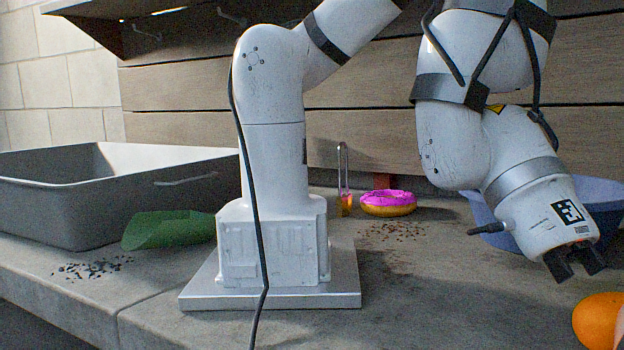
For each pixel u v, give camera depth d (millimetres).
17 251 714
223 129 1200
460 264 589
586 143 728
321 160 1034
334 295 476
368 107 1014
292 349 409
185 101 1267
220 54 1160
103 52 1573
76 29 1646
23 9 1845
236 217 501
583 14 711
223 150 1036
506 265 580
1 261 673
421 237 702
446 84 410
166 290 550
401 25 871
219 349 414
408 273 567
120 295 537
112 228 724
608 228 578
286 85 499
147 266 627
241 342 424
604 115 707
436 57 418
